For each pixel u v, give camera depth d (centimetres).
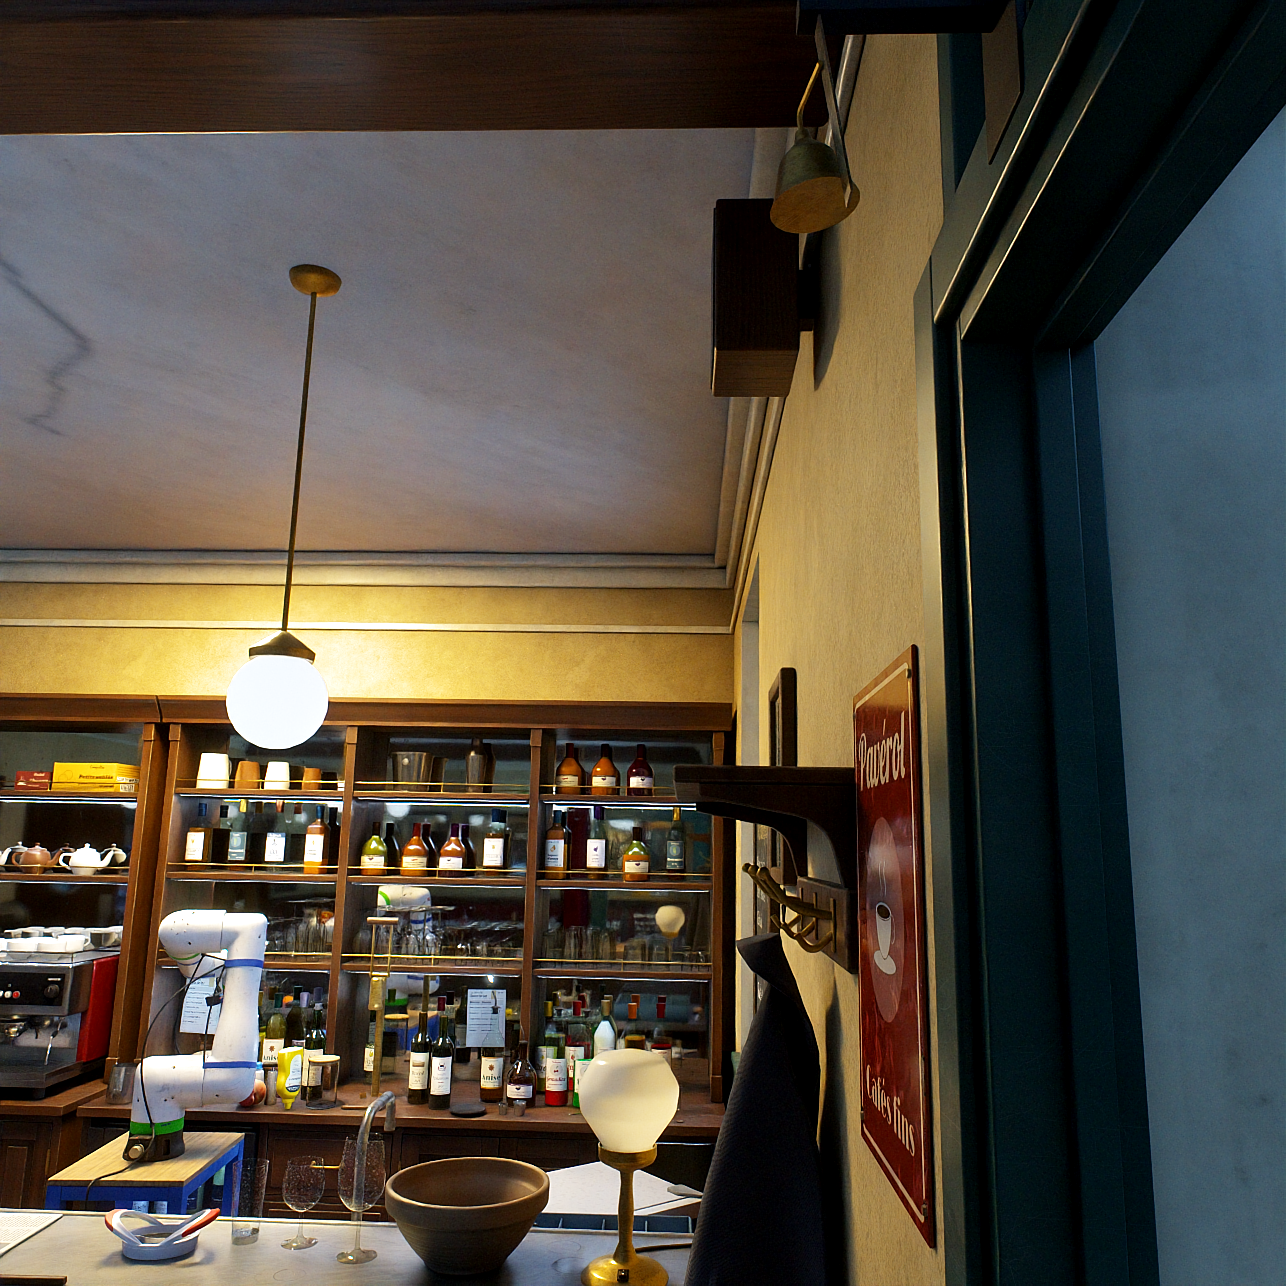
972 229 63.4
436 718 396.0
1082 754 64.1
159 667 432.8
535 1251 183.0
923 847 80.7
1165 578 70.8
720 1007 374.2
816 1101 130.1
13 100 141.7
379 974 366.0
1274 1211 63.0
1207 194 54.8
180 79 137.2
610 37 128.6
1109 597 67.2
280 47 131.3
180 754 402.3
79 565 439.2
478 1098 366.5
